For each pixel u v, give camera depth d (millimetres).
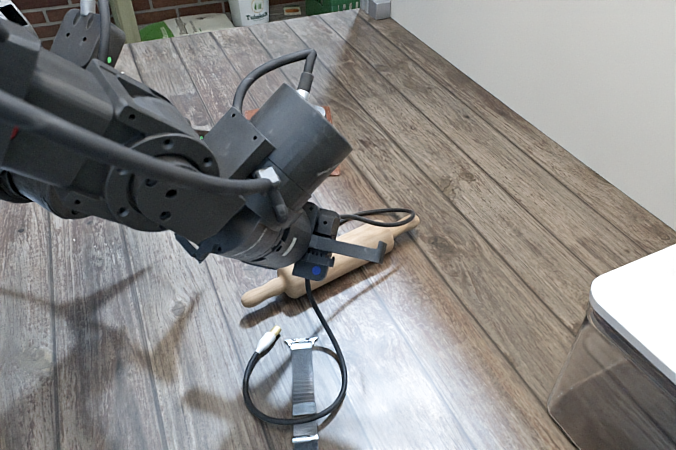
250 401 499
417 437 482
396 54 1071
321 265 453
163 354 547
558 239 674
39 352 549
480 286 616
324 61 1047
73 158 257
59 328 571
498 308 592
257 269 634
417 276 627
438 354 547
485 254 654
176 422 493
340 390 511
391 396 512
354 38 1128
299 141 326
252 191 271
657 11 633
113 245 664
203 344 556
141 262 643
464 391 516
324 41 1116
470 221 699
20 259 646
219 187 229
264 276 626
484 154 813
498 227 691
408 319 580
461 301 599
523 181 763
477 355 547
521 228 689
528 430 488
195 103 924
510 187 753
